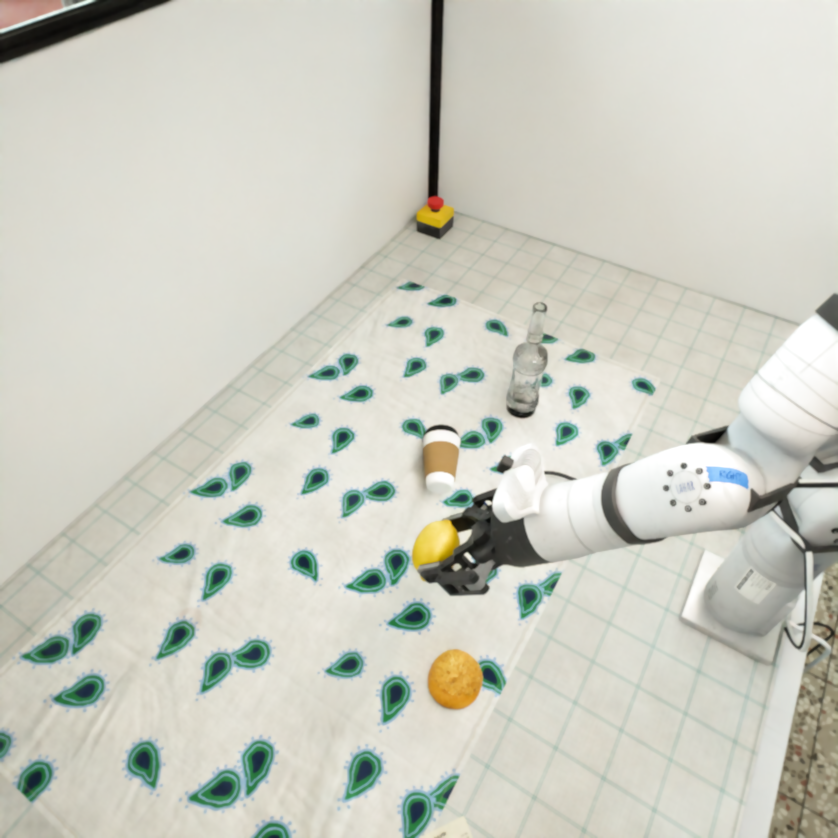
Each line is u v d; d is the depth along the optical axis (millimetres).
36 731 816
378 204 1432
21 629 905
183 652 882
